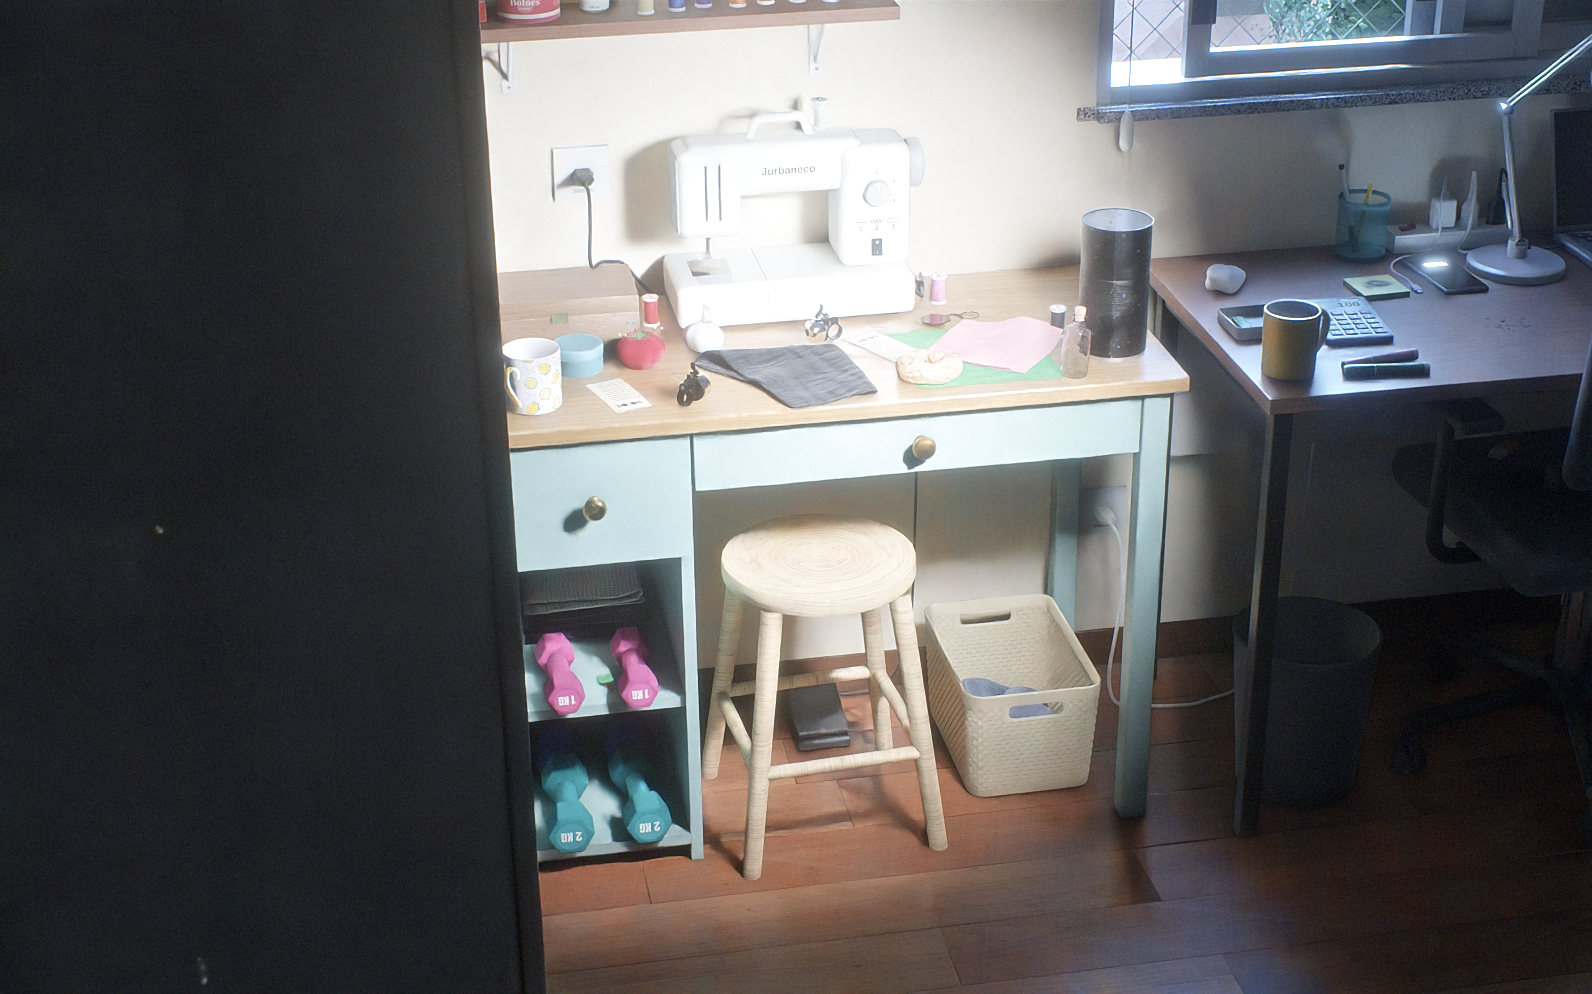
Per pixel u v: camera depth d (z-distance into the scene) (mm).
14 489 261
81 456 261
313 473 267
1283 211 3897
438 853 291
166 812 281
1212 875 3623
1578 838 3701
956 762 3887
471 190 256
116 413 260
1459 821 3747
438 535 273
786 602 3481
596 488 3355
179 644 273
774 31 3616
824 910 3552
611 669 3633
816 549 3615
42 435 259
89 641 270
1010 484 4020
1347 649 3835
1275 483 3447
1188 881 3610
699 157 3525
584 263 3718
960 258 3829
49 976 288
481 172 256
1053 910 3546
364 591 274
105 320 255
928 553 4048
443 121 252
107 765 277
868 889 3599
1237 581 4184
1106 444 3475
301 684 278
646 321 3620
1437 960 3428
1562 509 3666
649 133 3648
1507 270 3750
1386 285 3718
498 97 3582
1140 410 3461
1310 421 3993
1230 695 4101
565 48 3569
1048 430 3448
